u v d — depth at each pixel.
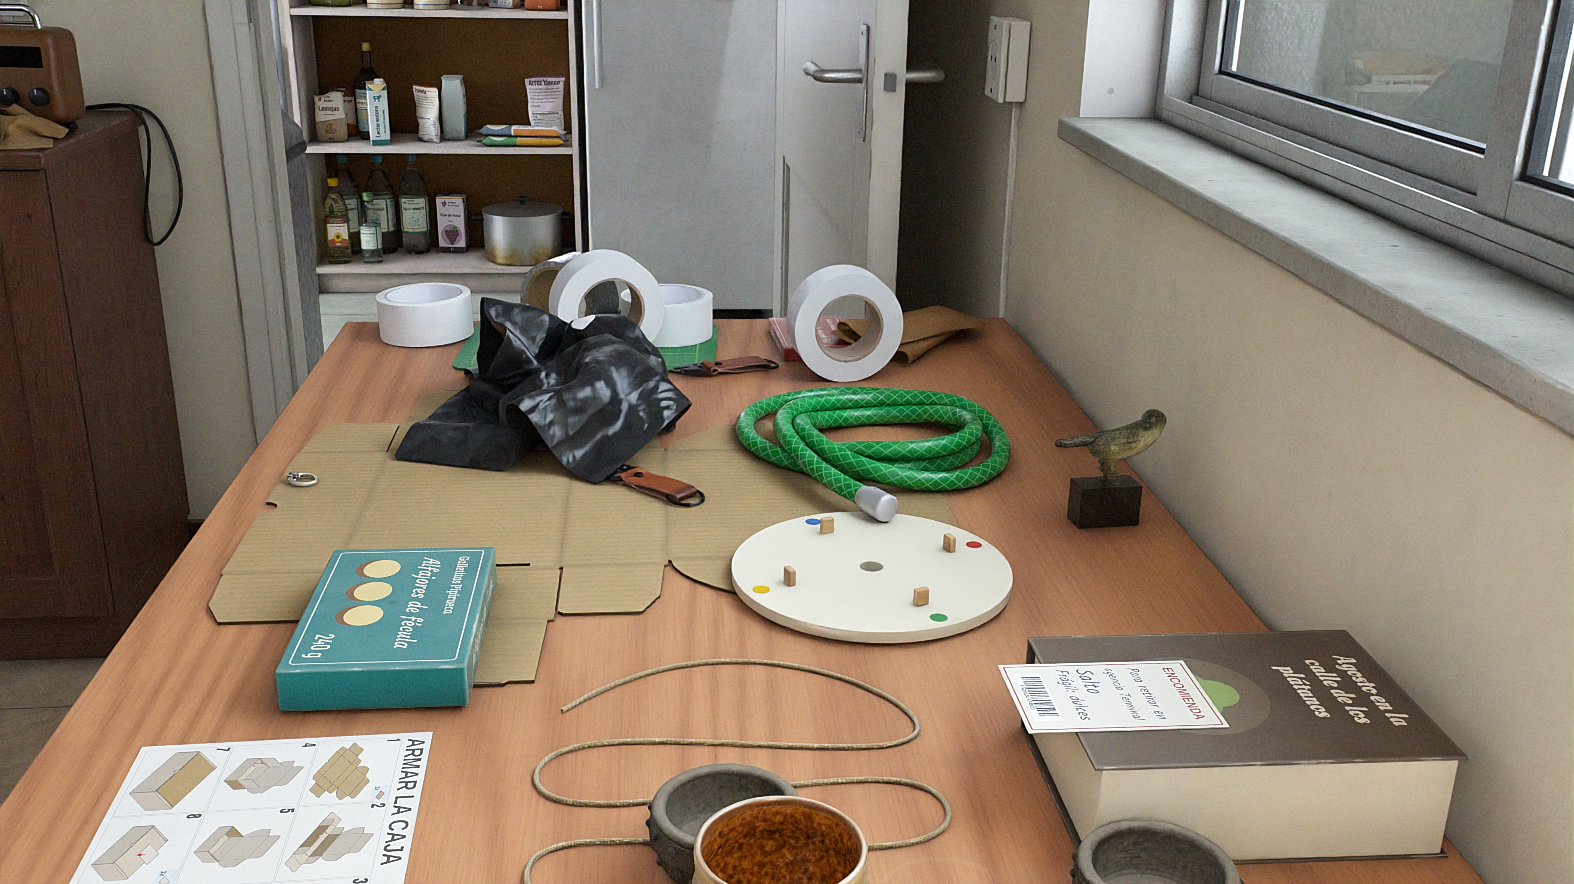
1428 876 0.741
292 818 0.769
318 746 0.834
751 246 4.401
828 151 2.043
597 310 1.535
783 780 0.747
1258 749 0.737
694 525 1.129
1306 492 0.957
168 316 2.694
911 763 0.828
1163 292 1.218
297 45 4.486
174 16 2.517
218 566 1.054
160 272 2.665
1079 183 1.455
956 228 2.042
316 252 4.691
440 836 0.757
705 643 0.957
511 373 1.335
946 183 2.108
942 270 2.143
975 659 0.943
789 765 0.824
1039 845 0.758
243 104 2.562
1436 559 0.801
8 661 2.454
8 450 2.300
